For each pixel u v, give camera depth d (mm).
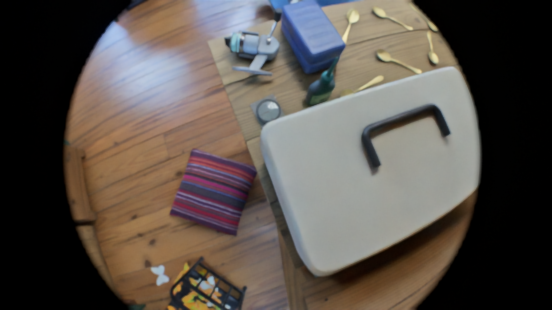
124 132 1174
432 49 443
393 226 198
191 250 1056
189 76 1243
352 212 200
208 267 1041
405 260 242
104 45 1307
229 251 1058
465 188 205
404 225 198
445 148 213
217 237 1071
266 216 1094
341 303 217
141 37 1307
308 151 211
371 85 424
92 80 1248
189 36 1302
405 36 453
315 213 200
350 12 453
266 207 1102
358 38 446
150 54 1277
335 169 208
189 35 1304
